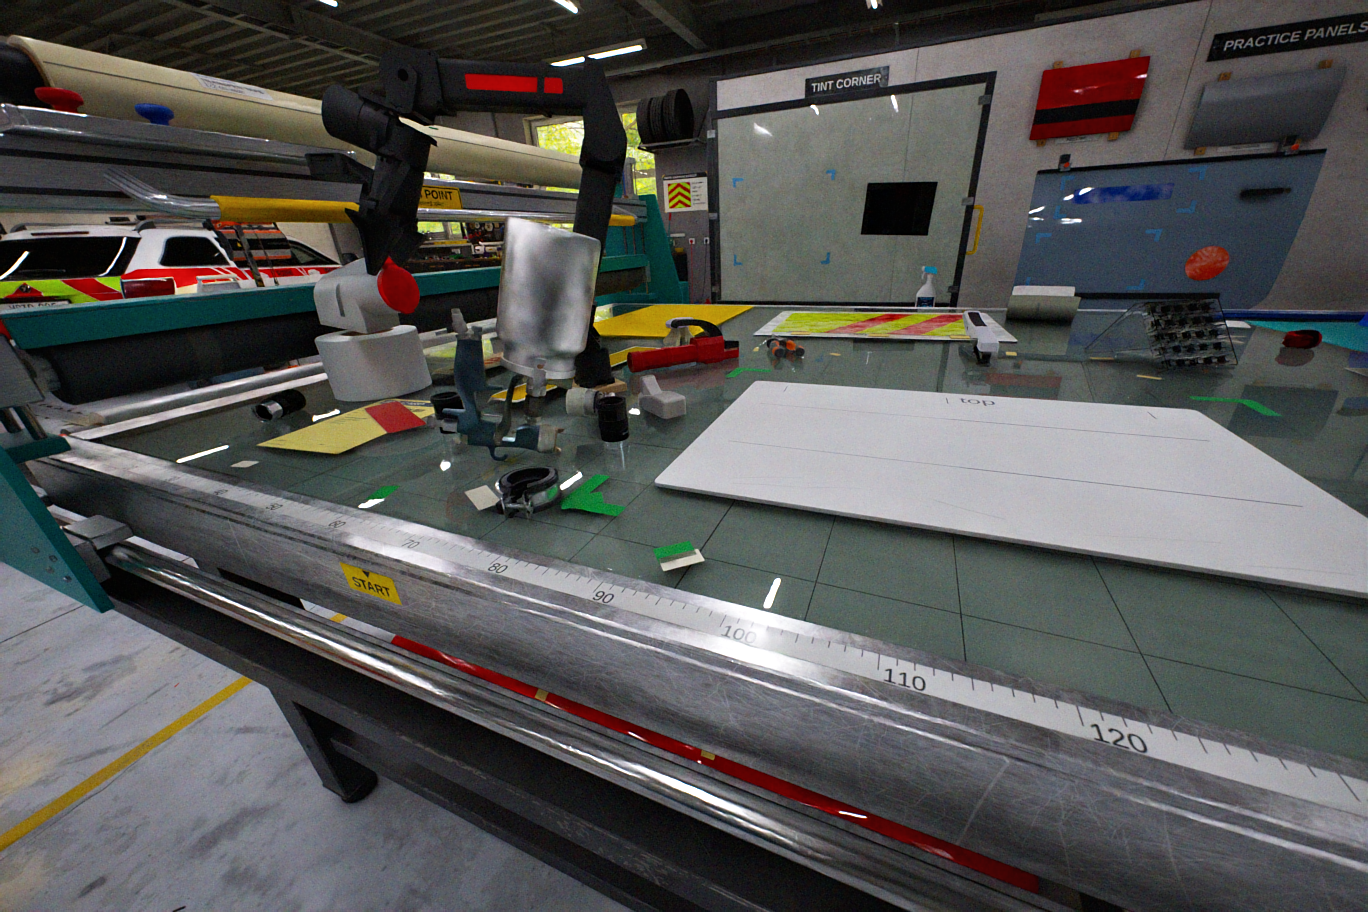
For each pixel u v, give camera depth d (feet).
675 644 1.012
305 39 17.290
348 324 2.357
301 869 3.169
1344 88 7.397
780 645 0.991
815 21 19.511
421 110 2.116
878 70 9.419
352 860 3.206
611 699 1.182
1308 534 1.239
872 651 0.969
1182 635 1.018
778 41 19.323
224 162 2.412
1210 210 7.477
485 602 1.227
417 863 3.176
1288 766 0.737
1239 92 7.713
